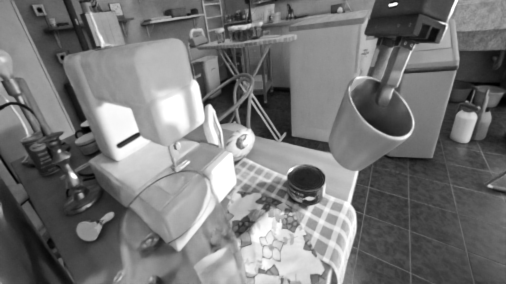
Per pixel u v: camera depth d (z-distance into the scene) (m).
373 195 1.473
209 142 0.530
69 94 2.324
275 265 0.333
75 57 0.428
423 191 1.438
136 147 0.548
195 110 0.380
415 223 1.255
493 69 2.424
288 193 0.444
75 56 0.429
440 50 1.417
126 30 2.760
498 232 1.141
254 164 0.562
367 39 2.698
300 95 2.069
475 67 2.502
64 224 0.485
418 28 0.261
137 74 0.305
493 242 1.103
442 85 1.455
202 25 3.823
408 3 0.274
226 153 0.476
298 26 1.833
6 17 1.438
